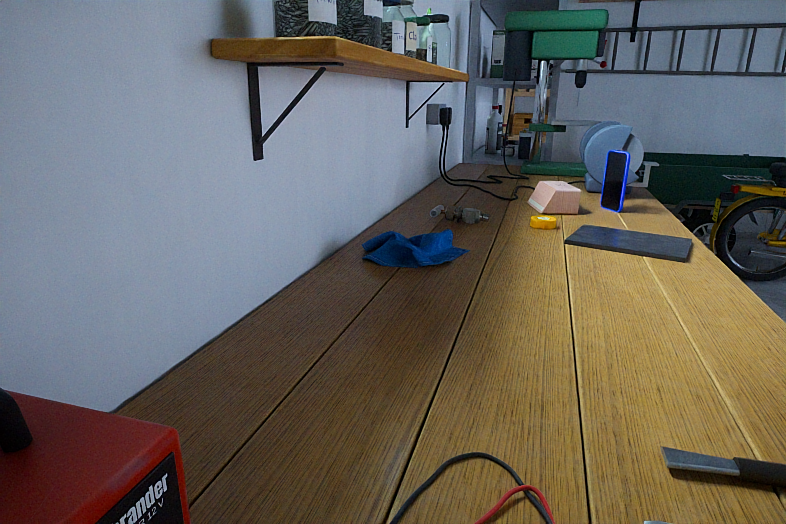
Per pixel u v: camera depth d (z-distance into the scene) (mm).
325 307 759
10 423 254
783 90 4414
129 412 504
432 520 381
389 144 1331
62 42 420
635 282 878
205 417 498
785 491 412
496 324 709
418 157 1652
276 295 818
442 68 1101
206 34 592
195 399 527
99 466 250
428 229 1207
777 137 4525
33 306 418
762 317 743
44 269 424
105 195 477
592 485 417
